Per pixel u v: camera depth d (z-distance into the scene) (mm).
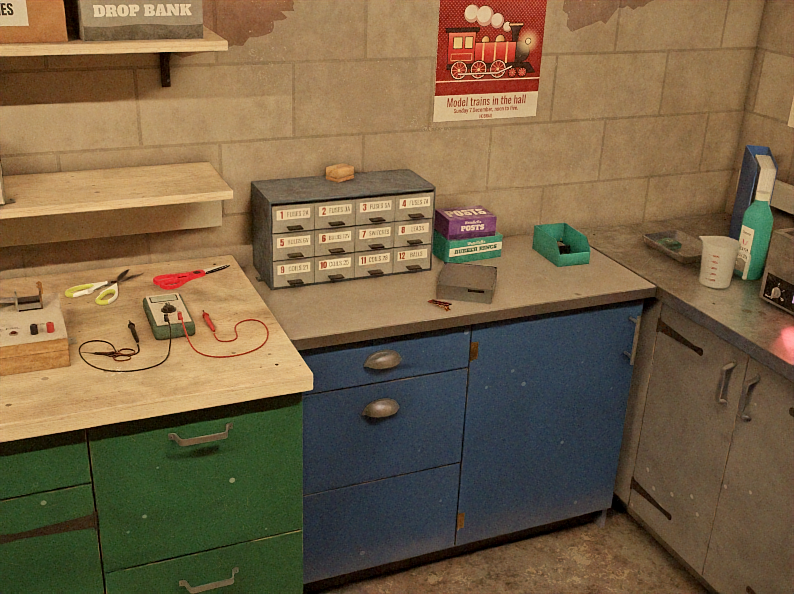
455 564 2752
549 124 2794
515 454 2636
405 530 2584
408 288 2481
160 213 2390
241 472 2005
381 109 2562
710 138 3060
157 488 1939
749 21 2937
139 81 2281
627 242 2883
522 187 2845
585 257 2686
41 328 1931
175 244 2480
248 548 2093
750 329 2320
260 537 2095
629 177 2992
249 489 2031
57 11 1928
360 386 2336
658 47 2840
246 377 1914
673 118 2969
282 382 1916
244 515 2053
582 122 2838
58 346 1901
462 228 2637
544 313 2476
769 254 2436
